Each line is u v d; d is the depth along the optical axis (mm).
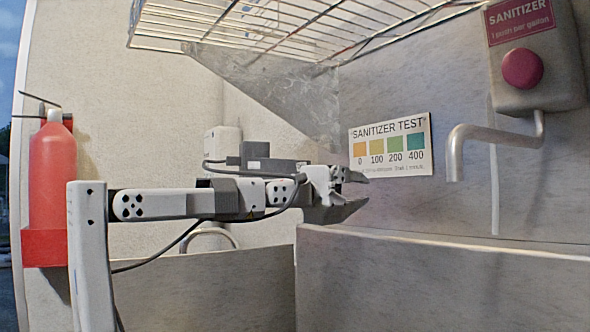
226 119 982
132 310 480
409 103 447
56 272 746
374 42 499
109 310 217
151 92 902
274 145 749
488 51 302
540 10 255
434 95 414
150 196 246
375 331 420
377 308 419
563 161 286
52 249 645
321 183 383
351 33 541
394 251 400
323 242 514
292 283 631
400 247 393
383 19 483
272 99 501
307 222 398
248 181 309
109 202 238
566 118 283
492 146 350
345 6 557
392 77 471
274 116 751
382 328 410
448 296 335
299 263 567
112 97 845
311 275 538
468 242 332
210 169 353
